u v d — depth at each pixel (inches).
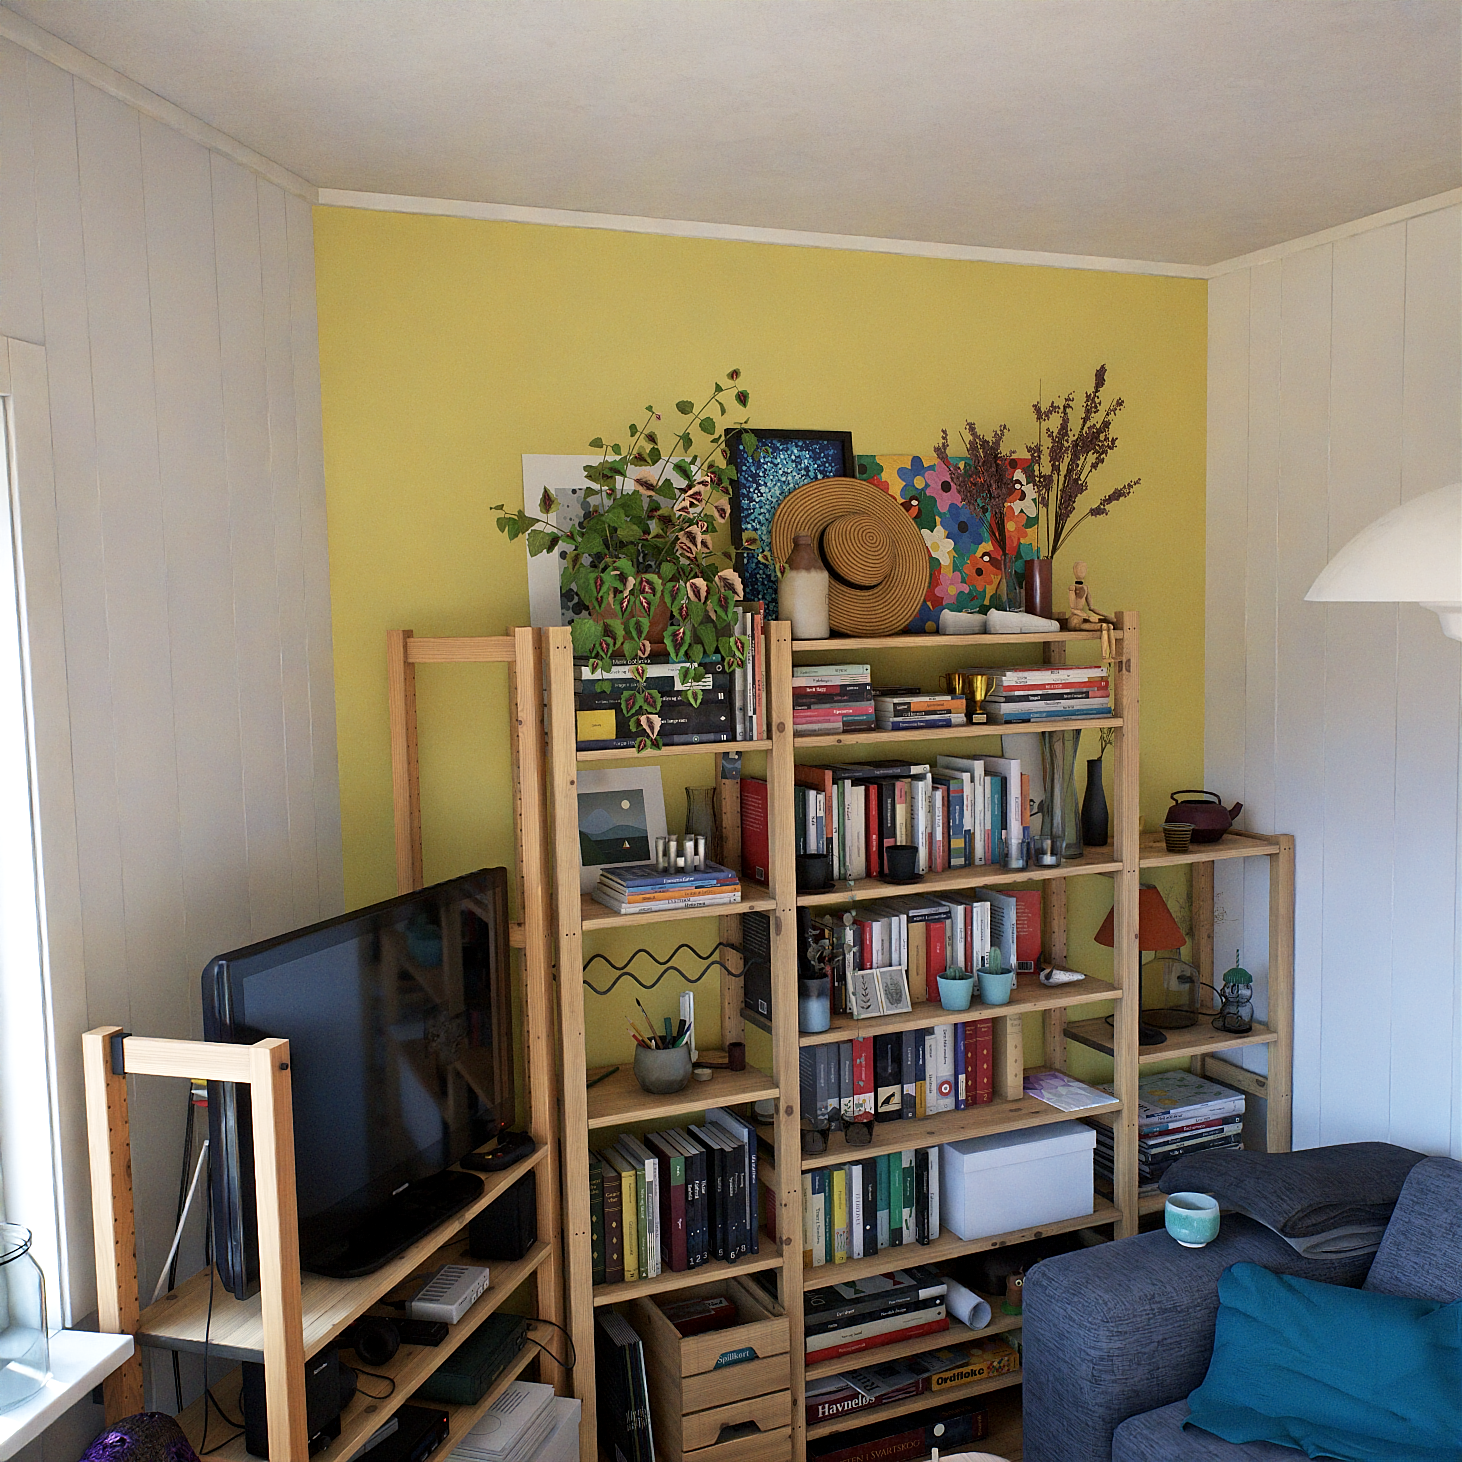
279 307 106.21
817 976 122.10
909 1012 125.38
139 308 89.58
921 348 132.59
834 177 110.80
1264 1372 100.21
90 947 84.67
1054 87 92.40
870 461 130.52
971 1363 128.80
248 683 101.77
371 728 115.67
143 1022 89.68
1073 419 139.63
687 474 114.44
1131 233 130.06
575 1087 111.33
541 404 119.16
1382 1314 100.37
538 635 108.38
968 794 128.92
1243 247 136.37
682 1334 124.69
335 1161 89.95
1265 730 141.01
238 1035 81.78
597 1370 120.77
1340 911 133.84
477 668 118.66
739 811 126.60
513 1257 107.81
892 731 120.73
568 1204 111.84
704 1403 116.47
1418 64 90.02
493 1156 105.77
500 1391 103.30
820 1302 124.27
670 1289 115.73
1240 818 144.71
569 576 113.85
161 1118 91.51
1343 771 132.60
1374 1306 101.21
